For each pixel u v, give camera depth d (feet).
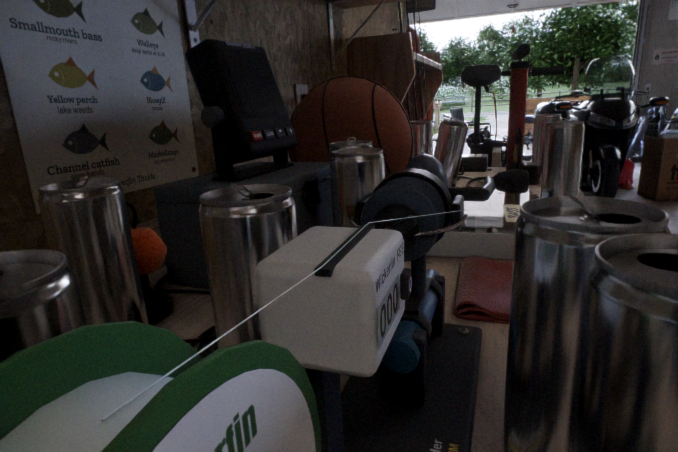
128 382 0.269
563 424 0.611
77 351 0.259
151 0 2.021
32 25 1.520
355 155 1.434
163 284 1.798
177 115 2.217
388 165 2.480
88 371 0.266
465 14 24.432
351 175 1.450
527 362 0.633
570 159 2.332
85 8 1.708
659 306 0.367
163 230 1.722
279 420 0.291
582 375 0.460
